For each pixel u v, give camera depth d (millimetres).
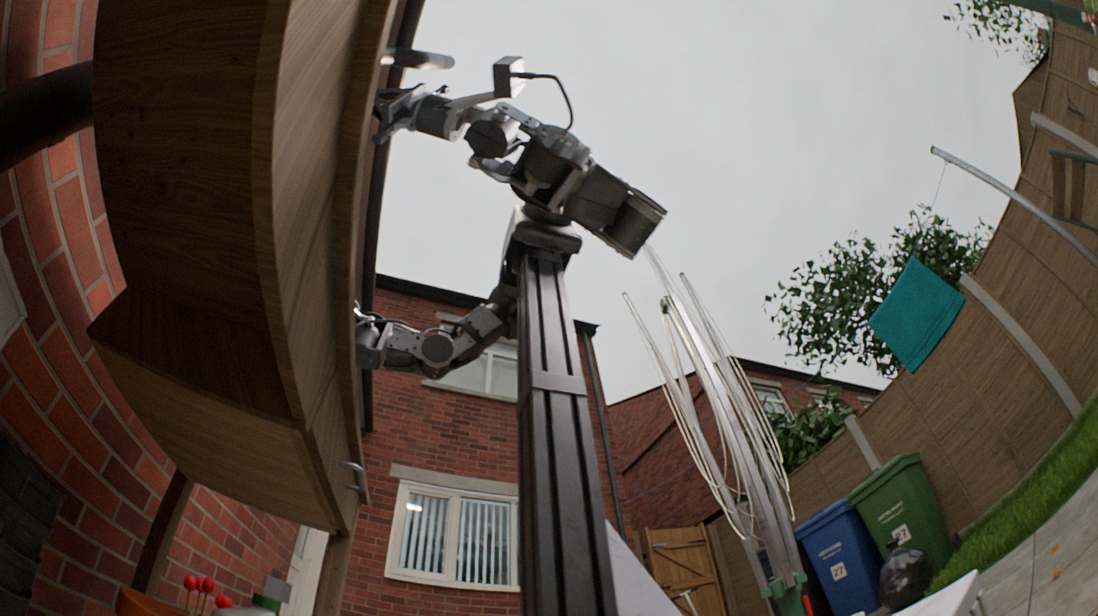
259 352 364
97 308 352
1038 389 723
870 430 2362
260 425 326
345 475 531
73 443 260
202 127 228
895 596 888
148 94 187
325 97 205
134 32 137
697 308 1390
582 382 394
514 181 431
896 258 3931
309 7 133
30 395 163
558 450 315
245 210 289
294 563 1845
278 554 1347
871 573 1403
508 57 344
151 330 302
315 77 179
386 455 3352
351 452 560
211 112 222
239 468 411
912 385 2028
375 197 1957
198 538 678
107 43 125
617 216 442
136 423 477
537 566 228
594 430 4518
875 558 1508
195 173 255
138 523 415
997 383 1148
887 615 898
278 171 181
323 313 334
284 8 117
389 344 597
